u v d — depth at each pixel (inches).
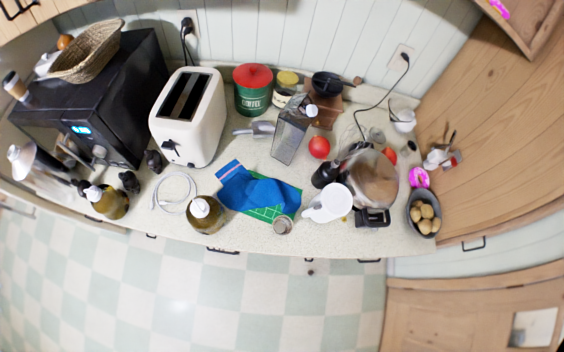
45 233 50.36
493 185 11.96
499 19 4.98
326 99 24.32
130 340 38.97
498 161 11.46
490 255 17.39
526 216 6.95
